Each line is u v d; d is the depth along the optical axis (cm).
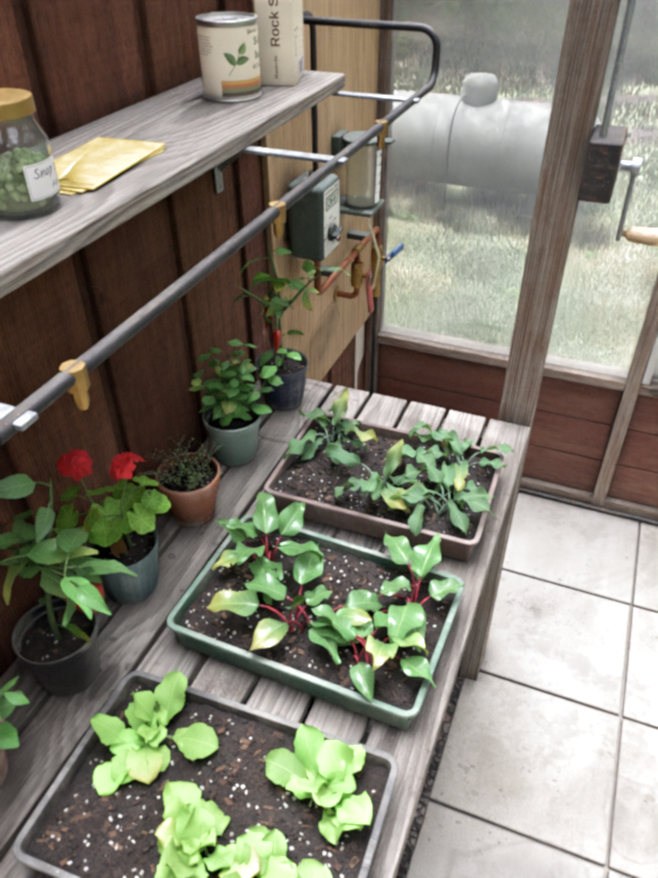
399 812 83.9
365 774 83.3
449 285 563.3
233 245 68.2
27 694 96.0
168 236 118.8
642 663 192.0
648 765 170.2
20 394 93.8
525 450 146.9
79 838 77.5
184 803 76.1
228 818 78.5
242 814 79.5
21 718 93.3
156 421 126.5
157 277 116.8
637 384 208.0
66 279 96.9
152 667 99.3
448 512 115.7
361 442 127.1
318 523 121.0
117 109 98.7
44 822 79.4
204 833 75.1
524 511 237.5
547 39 1135.2
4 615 100.7
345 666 94.7
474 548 116.4
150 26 101.2
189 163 80.7
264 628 93.8
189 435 138.8
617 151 105.2
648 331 197.8
